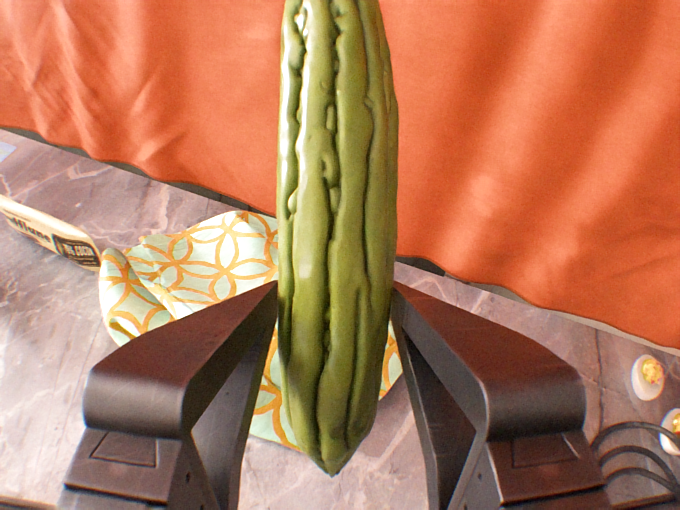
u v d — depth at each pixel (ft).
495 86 1.122
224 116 1.421
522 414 0.227
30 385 1.064
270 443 1.122
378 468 1.123
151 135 1.525
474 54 1.053
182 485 0.217
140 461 0.210
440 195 1.420
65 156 1.689
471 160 1.306
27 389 1.054
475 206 1.393
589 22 0.891
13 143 1.692
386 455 1.151
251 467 1.069
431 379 0.380
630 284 1.418
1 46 1.431
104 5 1.207
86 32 1.277
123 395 0.224
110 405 0.223
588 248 1.341
